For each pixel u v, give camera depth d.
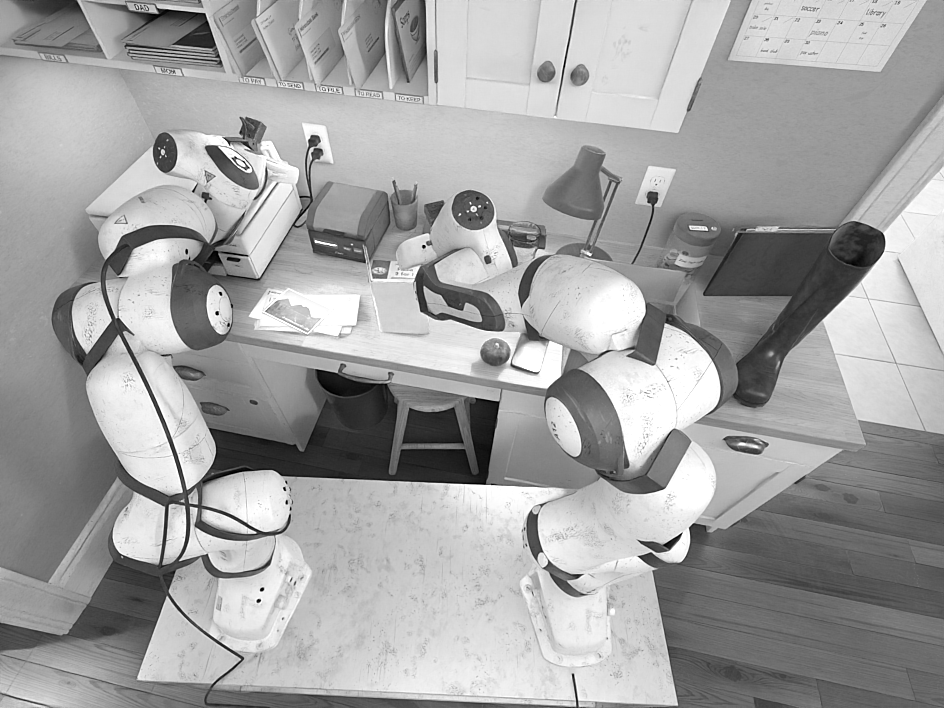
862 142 1.105
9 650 1.433
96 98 1.275
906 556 1.645
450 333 1.215
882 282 2.455
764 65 1.026
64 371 1.317
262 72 0.964
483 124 1.246
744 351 1.199
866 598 1.563
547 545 0.705
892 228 2.722
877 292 2.411
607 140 1.216
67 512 1.403
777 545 1.659
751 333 1.234
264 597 0.915
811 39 0.972
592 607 0.902
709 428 1.152
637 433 0.483
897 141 1.090
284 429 1.644
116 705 1.359
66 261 1.269
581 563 0.688
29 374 1.221
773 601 1.553
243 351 1.302
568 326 0.537
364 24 0.930
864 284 2.444
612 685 0.916
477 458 1.832
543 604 0.949
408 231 1.451
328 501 1.119
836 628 1.510
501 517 1.104
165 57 0.975
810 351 1.203
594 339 0.523
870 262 0.960
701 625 1.508
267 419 1.614
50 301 1.244
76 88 1.217
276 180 1.050
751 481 1.325
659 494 0.504
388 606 0.990
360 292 1.295
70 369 1.334
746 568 1.612
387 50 0.878
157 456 0.623
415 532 1.080
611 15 0.767
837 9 0.928
